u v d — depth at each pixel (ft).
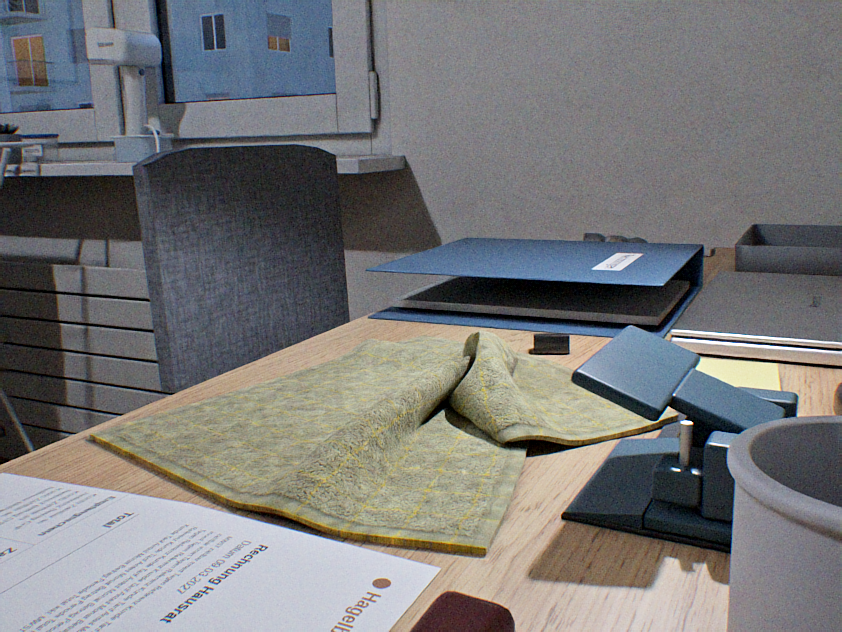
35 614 1.111
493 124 4.905
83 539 1.322
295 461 1.629
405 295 3.109
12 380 7.056
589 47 4.564
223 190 3.675
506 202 4.969
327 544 1.300
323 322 4.344
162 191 3.339
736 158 4.341
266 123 5.638
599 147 4.651
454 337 2.643
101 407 6.616
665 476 1.300
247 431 1.806
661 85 4.435
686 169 4.465
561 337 2.384
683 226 4.533
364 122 5.296
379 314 2.982
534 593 1.160
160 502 1.448
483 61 4.854
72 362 6.662
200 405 1.995
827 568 0.768
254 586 1.181
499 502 1.421
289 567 1.232
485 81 4.873
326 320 4.364
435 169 5.135
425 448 1.676
